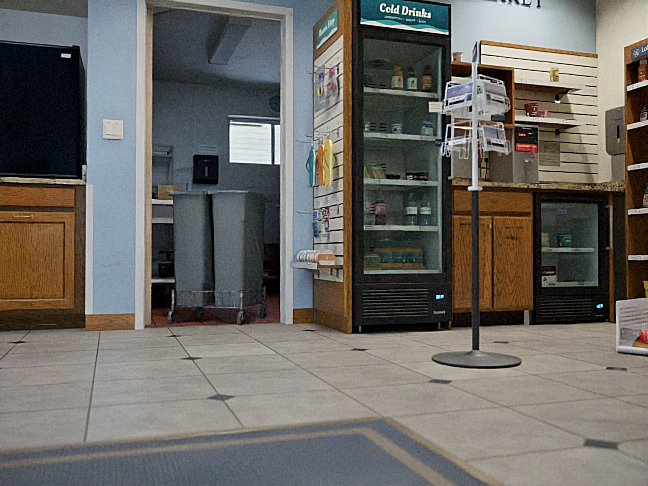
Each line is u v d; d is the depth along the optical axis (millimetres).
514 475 1337
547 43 4892
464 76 4428
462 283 3930
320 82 3921
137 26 3912
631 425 1725
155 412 1865
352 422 1755
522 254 4065
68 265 3842
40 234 3797
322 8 4312
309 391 2147
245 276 4179
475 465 1400
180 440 1586
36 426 1714
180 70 7067
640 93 4306
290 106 4216
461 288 3929
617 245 4814
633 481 1302
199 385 2245
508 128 4290
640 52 4150
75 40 4466
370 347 3147
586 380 2333
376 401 2003
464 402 1990
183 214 4211
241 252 4137
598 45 5014
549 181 4840
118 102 3880
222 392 2132
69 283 3842
